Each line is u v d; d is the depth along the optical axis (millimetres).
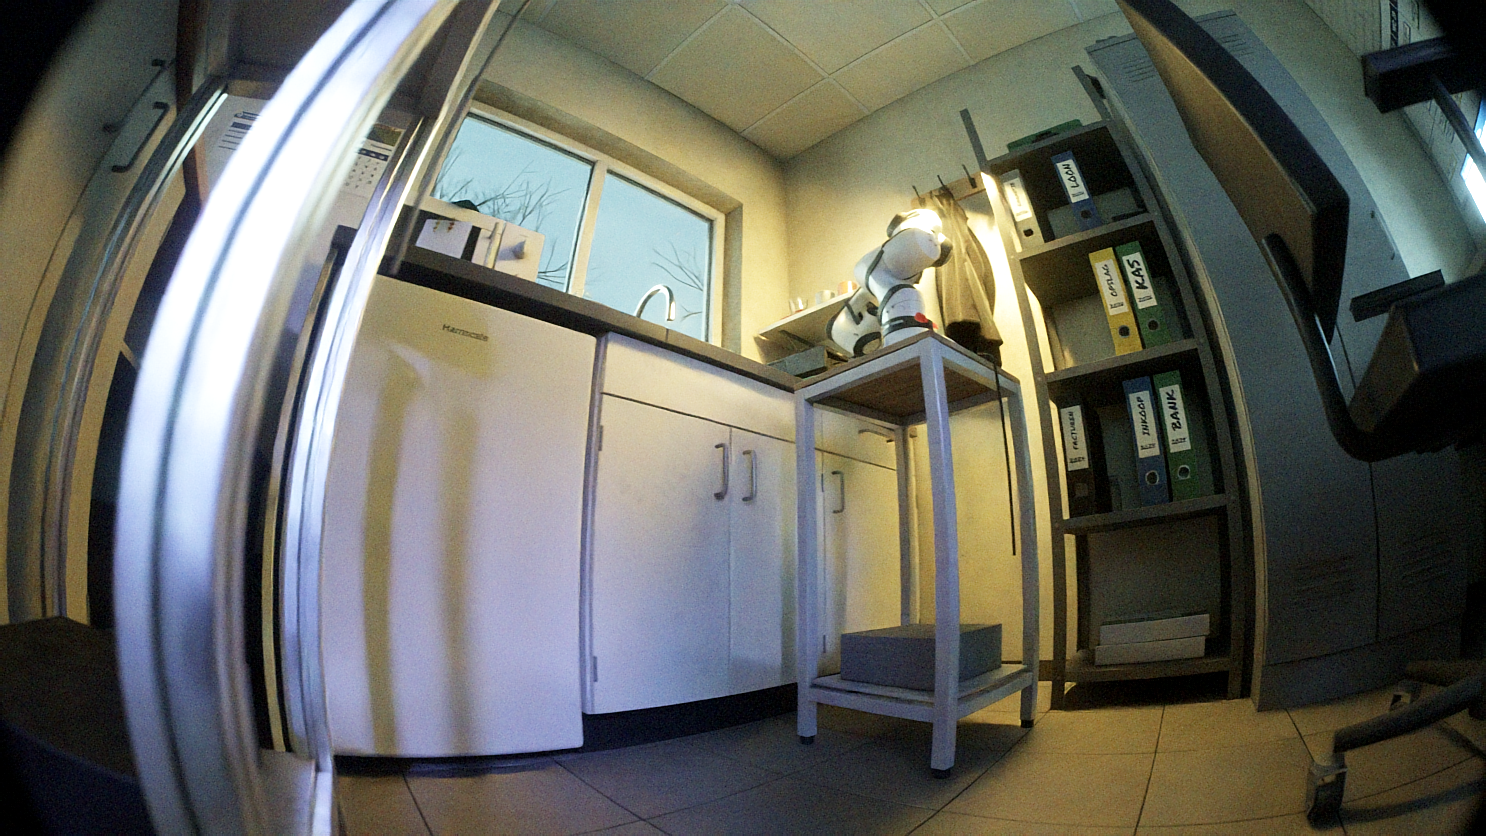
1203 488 1127
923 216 1325
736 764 897
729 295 2313
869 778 794
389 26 126
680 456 1124
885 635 1001
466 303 822
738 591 1173
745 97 2199
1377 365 230
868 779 789
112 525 423
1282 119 230
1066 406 1197
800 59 1948
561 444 927
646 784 769
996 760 795
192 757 61
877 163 2202
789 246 2537
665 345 1134
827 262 2336
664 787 761
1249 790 363
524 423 880
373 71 124
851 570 1481
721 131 2364
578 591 900
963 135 1873
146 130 199
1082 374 1155
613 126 1870
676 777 813
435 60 436
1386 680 359
